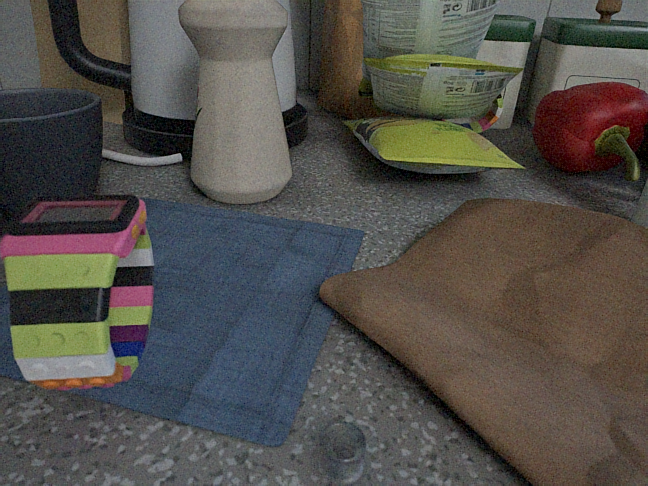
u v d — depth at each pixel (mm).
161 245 265
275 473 145
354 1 487
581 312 197
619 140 362
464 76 319
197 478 143
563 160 383
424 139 337
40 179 263
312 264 251
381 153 328
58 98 315
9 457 147
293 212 311
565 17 556
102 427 158
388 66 323
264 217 301
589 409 156
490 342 188
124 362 170
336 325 209
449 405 160
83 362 142
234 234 278
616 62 456
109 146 421
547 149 396
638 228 203
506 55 479
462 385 158
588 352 192
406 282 226
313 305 219
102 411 164
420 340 175
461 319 202
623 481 129
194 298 221
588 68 464
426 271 246
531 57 584
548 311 206
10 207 271
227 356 187
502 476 147
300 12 631
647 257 196
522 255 224
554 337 200
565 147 376
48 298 139
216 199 319
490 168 335
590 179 385
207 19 261
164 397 169
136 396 169
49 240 144
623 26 440
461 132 356
